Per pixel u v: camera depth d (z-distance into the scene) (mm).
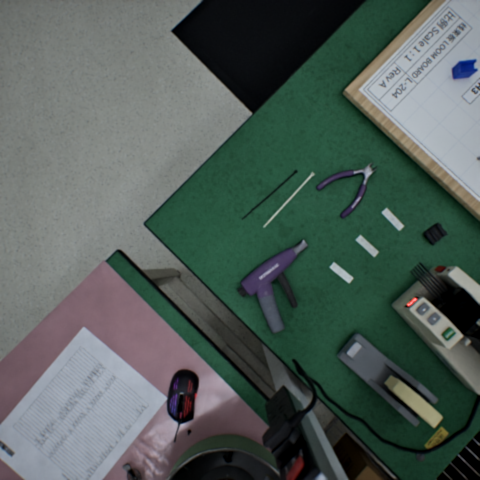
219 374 780
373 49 828
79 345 782
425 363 782
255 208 804
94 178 1566
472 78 793
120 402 774
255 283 771
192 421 772
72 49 1603
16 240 1548
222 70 1589
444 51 796
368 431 773
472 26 800
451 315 704
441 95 790
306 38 1599
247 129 815
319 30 1602
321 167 810
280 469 453
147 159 1572
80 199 1560
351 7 1609
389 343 785
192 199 805
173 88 1593
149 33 1609
